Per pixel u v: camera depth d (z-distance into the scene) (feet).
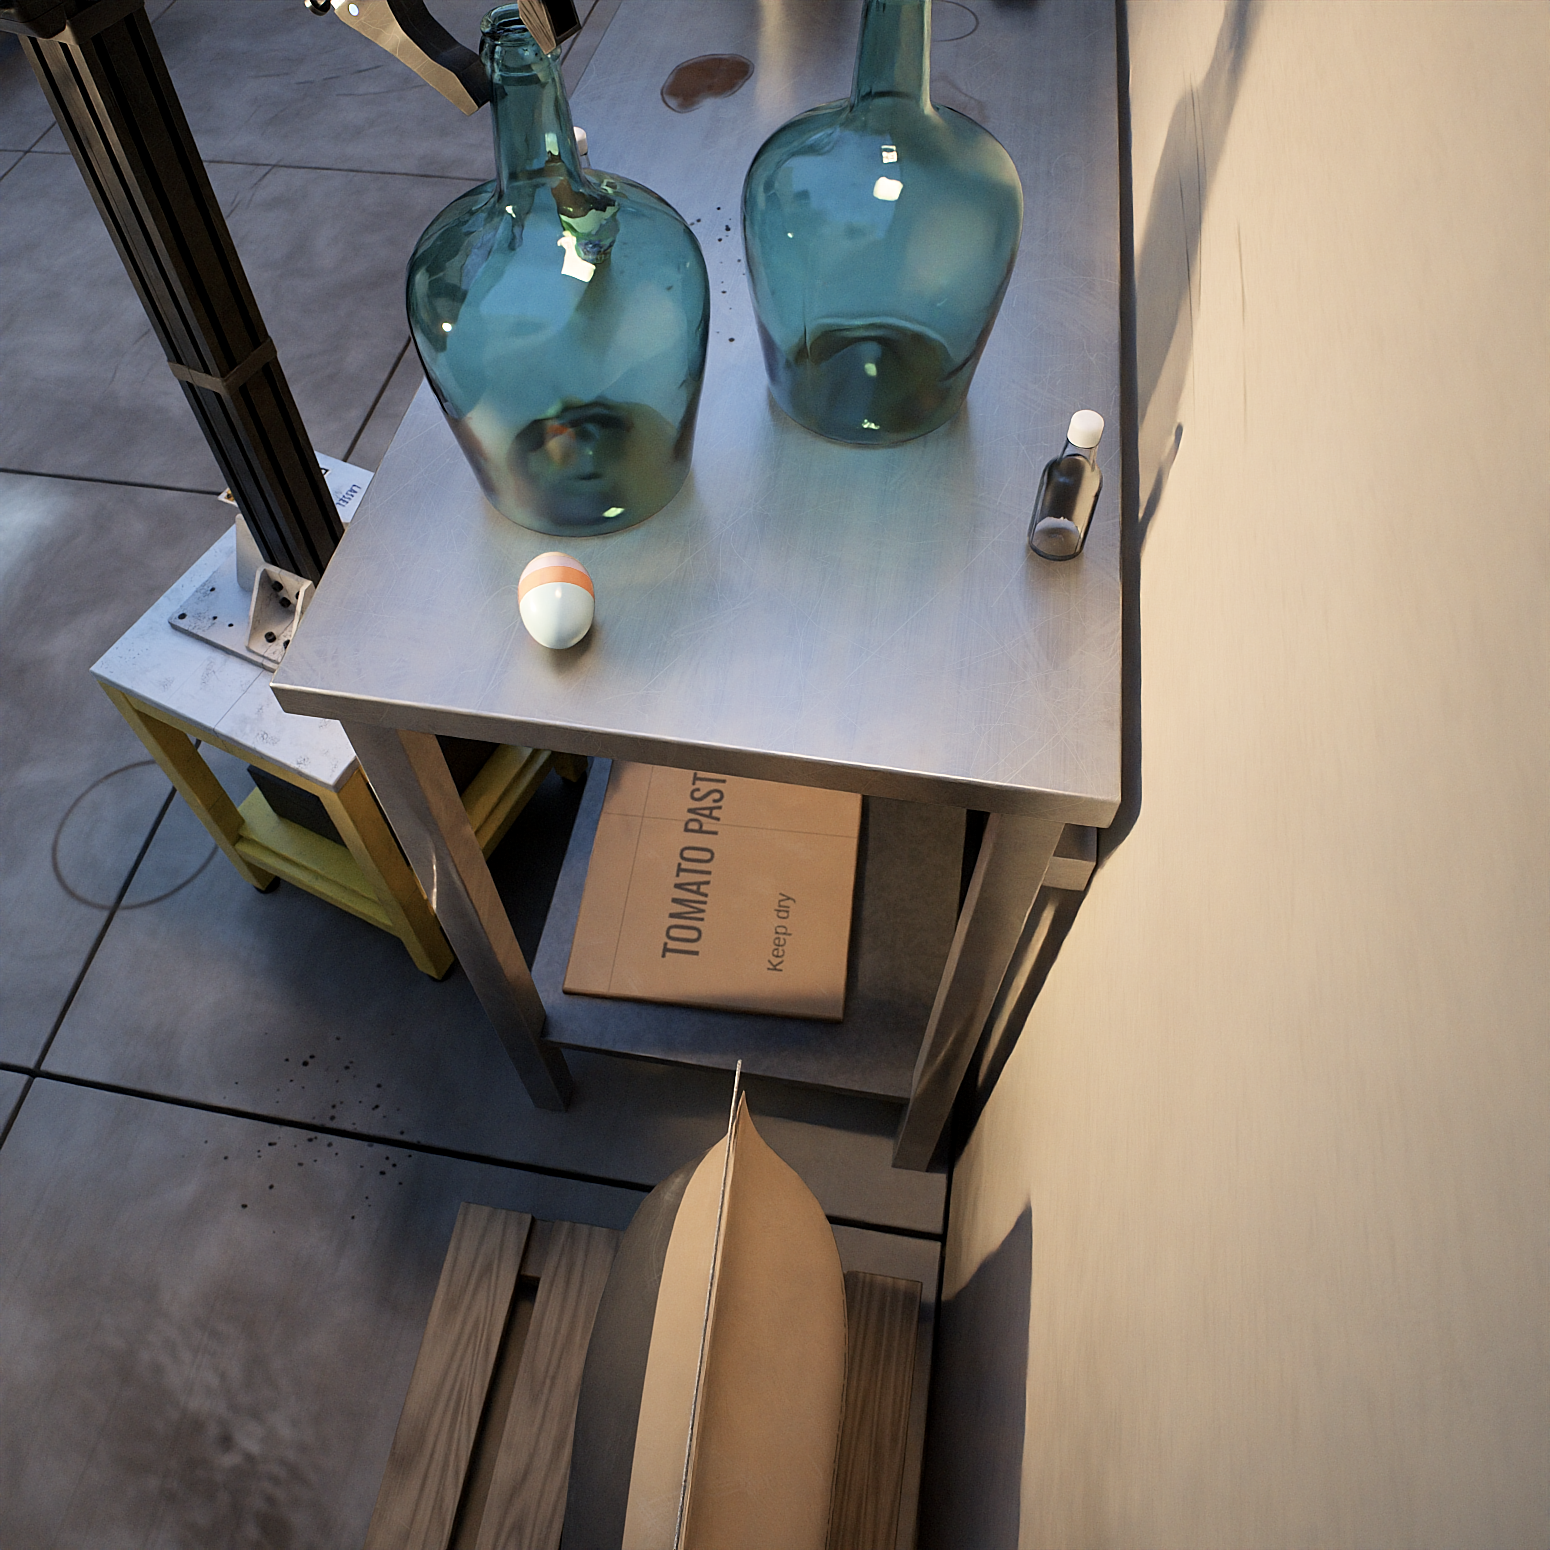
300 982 5.015
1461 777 1.005
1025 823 2.453
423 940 4.677
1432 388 1.164
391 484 2.682
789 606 2.484
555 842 5.393
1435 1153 0.955
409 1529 3.666
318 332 7.405
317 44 9.512
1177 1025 1.782
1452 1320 0.886
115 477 6.696
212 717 3.856
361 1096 4.748
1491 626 0.986
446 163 8.477
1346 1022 1.173
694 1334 2.469
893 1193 4.551
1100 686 2.373
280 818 4.885
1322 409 1.494
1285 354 1.685
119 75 2.545
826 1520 2.549
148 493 6.622
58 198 8.299
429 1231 4.464
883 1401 3.881
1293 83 1.802
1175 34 2.954
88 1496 3.952
